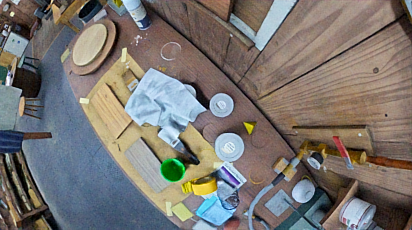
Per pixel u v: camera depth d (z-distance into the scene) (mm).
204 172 594
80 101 615
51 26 1606
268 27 241
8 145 576
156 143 602
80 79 624
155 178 575
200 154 599
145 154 581
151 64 624
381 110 121
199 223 561
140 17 540
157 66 623
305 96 304
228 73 615
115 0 633
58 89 1505
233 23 316
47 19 1629
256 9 237
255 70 418
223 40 425
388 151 125
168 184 573
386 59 76
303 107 341
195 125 607
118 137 595
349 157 214
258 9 233
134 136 604
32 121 1476
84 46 574
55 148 1449
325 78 211
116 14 648
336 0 93
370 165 178
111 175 1432
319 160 305
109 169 1436
